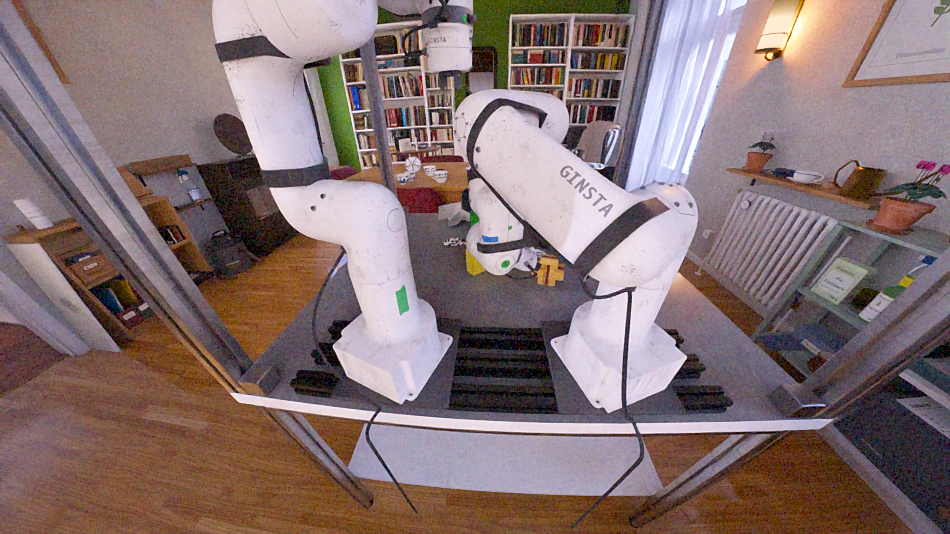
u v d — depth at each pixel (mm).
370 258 270
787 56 1289
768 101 1420
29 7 1069
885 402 709
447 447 767
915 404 666
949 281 204
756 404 336
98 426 976
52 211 1219
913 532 615
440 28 327
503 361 407
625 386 227
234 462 890
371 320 325
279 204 285
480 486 673
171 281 285
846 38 1025
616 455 721
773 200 1334
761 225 1385
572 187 193
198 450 919
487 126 236
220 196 2078
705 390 334
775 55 1345
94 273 1266
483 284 637
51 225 1143
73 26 1233
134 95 1554
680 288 591
